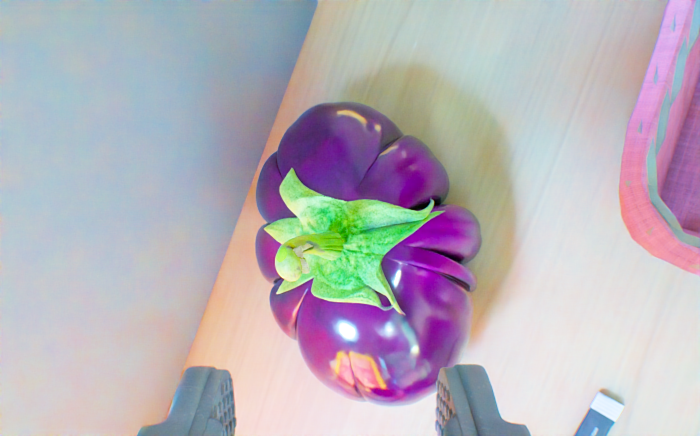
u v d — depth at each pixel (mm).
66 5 204
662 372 273
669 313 274
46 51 204
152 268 300
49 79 209
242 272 355
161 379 346
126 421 330
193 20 262
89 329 275
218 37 281
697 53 218
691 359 269
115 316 288
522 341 296
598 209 288
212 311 361
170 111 270
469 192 310
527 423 292
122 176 258
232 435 156
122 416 324
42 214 228
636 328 278
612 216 285
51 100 213
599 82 291
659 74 175
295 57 348
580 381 285
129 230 275
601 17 293
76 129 227
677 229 171
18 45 194
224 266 360
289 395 339
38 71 204
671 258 172
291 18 329
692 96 267
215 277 358
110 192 255
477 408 132
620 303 281
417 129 323
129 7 228
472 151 311
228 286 358
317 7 350
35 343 248
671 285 274
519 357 296
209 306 362
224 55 289
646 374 275
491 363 300
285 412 339
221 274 360
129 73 240
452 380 142
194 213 315
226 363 355
